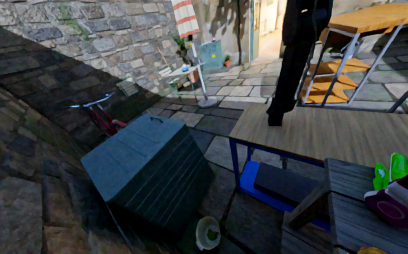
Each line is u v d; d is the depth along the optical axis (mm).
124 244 488
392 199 198
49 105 1934
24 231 268
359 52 2532
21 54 1652
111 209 686
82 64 2143
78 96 2178
